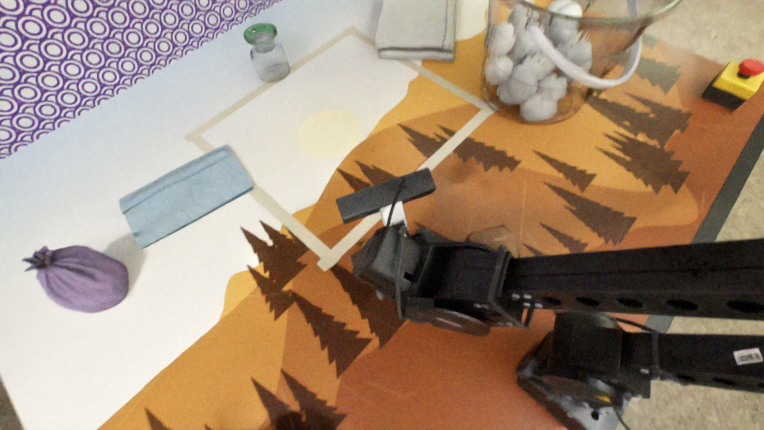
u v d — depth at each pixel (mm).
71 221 666
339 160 714
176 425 492
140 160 735
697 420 1101
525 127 739
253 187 689
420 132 743
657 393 1141
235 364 529
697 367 276
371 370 518
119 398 512
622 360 324
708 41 1989
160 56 861
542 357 468
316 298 574
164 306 578
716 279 186
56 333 562
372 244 377
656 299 211
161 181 685
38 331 565
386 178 688
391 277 357
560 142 715
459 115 763
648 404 1127
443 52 826
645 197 644
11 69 678
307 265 604
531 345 526
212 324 560
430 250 373
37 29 673
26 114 735
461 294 308
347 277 590
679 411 1115
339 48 893
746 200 1478
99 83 800
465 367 515
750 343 256
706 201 635
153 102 821
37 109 744
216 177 687
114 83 822
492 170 687
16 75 689
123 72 822
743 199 1481
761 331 1222
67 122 798
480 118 756
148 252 628
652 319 541
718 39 1995
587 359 341
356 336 542
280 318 560
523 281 281
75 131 784
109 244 639
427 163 702
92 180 713
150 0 779
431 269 368
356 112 779
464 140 728
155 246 633
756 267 176
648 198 643
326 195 673
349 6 984
